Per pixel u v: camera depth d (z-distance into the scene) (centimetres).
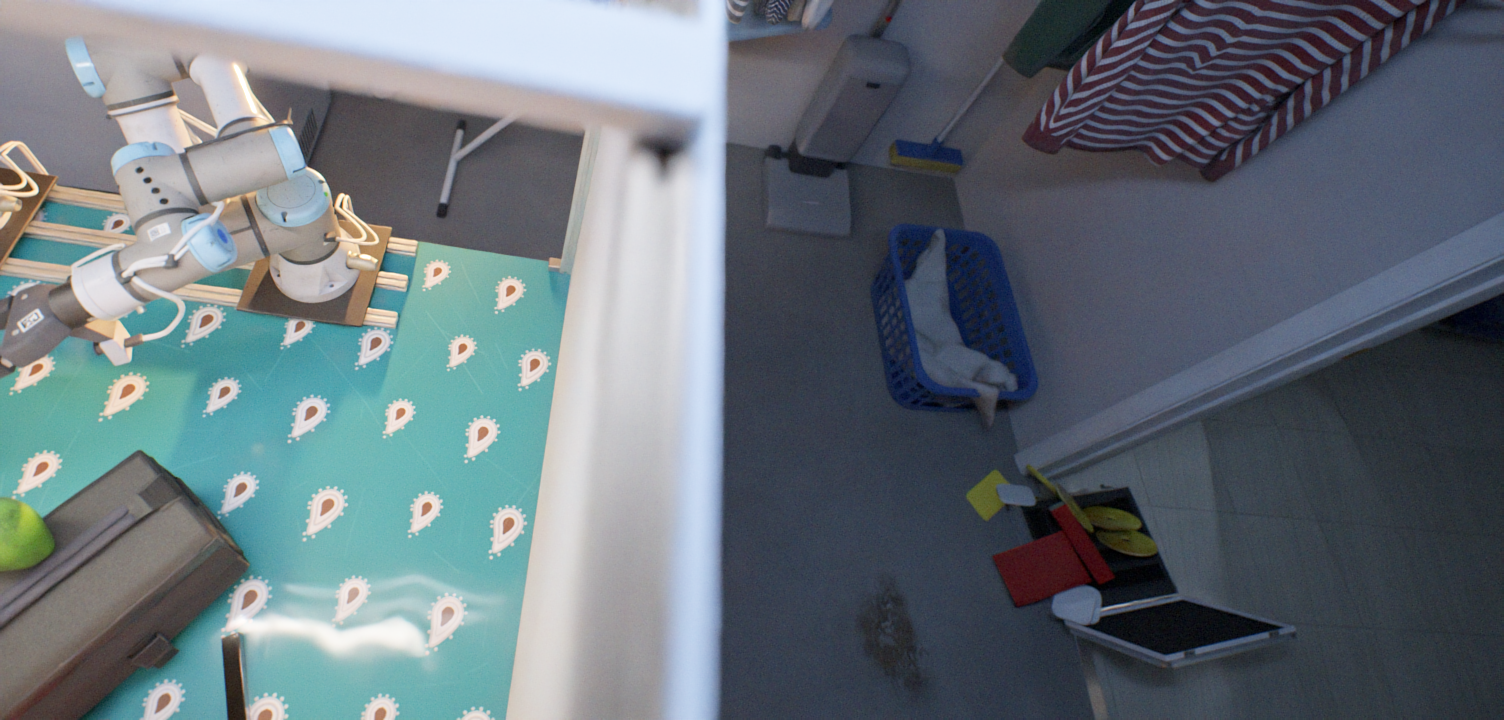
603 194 67.8
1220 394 169.6
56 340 76.7
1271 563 227.2
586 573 14.9
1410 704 212.4
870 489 213.0
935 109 256.1
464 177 240.8
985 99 251.5
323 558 98.9
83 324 78.7
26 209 112.9
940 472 220.4
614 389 17.1
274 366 110.8
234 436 104.5
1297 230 153.7
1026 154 245.3
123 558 80.1
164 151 82.5
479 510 106.1
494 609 99.9
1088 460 208.4
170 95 93.5
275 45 18.9
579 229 117.5
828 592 195.4
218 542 84.8
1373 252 139.1
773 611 190.0
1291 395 264.7
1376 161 140.8
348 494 103.6
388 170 236.2
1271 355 154.6
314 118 226.4
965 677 191.2
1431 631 226.3
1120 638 184.9
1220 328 167.9
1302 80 138.9
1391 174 137.9
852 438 220.3
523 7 20.8
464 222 231.9
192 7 18.4
